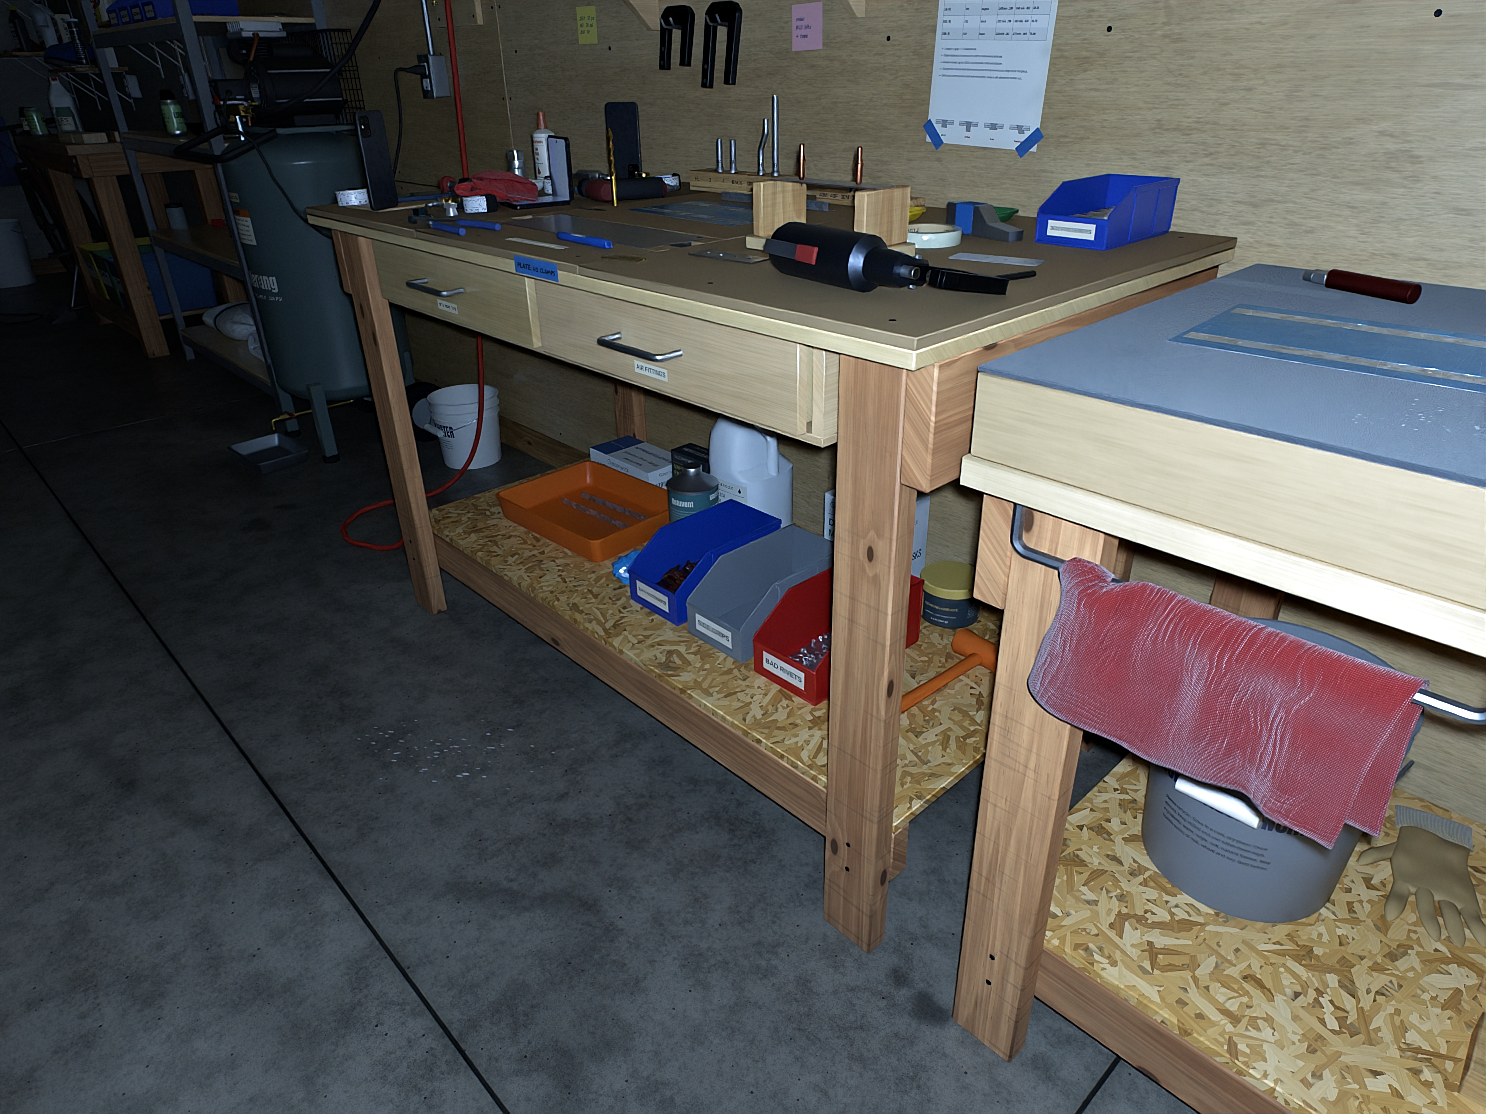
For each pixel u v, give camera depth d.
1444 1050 0.972
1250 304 1.011
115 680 1.970
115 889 1.460
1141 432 0.739
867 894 1.278
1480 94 1.085
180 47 4.223
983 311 0.950
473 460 2.968
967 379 0.949
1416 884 1.151
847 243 1.014
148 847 1.539
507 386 3.030
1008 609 0.939
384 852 1.519
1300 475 0.664
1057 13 1.399
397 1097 1.155
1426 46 1.105
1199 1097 1.016
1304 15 1.181
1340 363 0.810
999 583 0.936
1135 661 0.817
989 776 1.035
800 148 1.237
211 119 2.976
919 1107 1.131
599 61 2.184
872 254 1.000
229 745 1.770
